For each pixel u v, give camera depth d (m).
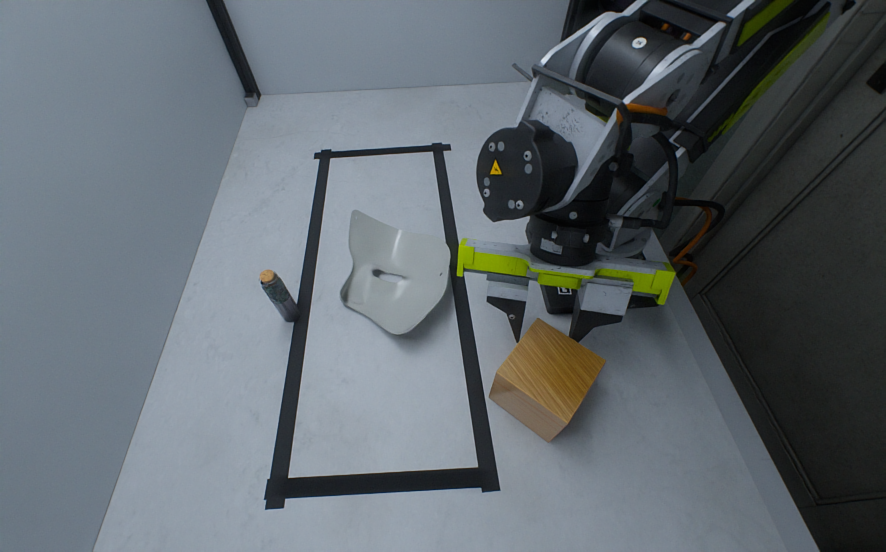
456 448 0.395
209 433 0.406
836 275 0.856
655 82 0.228
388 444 0.398
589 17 0.980
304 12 0.656
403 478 0.380
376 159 0.652
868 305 0.799
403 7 0.661
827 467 0.908
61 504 0.324
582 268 0.328
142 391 0.423
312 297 0.499
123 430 0.394
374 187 0.614
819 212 0.881
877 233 0.773
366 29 0.684
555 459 0.388
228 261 0.534
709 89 0.343
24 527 0.294
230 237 0.558
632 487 0.373
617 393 0.425
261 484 0.379
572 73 0.276
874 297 0.787
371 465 0.387
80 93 0.370
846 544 0.866
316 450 0.395
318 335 0.469
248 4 0.641
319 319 0.481
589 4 0.956
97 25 0.396
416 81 0.767
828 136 0.838
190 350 0.460
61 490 0.325
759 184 1.014
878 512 0.798
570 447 0.394
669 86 0.240
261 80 0.743
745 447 0.395
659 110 0.241
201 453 0.395
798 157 0.906
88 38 0.384
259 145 0.677
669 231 1.245
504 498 0.369
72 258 0.350
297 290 0.506
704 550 0.345
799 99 0.829
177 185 0.510
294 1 0.642
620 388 0.428
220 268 0.527
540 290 0.501
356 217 0.578
